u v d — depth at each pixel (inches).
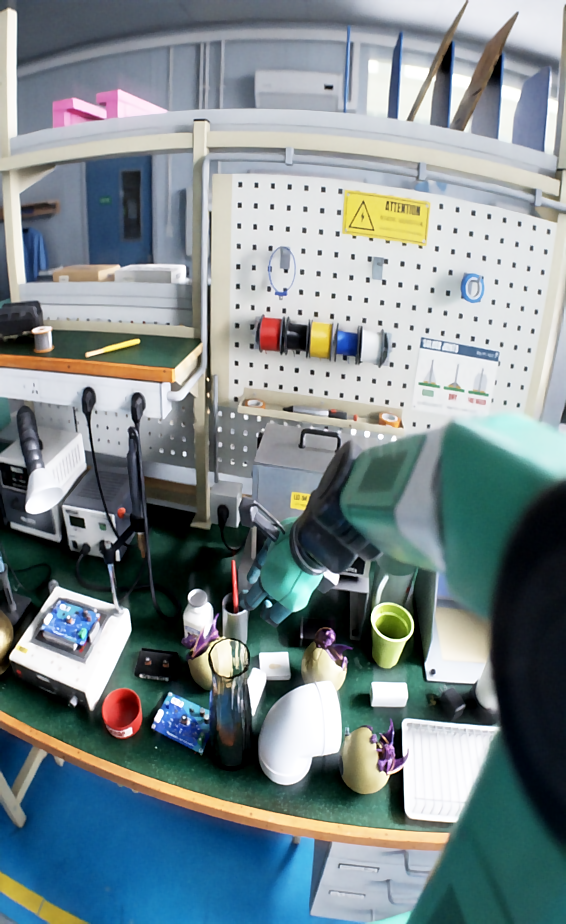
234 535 46.32
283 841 46.85
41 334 35.25
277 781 25.04
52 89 147.10
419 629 36.25
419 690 31.08
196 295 38.97
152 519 47.09
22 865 39.34
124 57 139.68
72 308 43.74
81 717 27.36
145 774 24.74
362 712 29.62
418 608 37.59
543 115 31.06
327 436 33.66
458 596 6.91
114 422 47.81
